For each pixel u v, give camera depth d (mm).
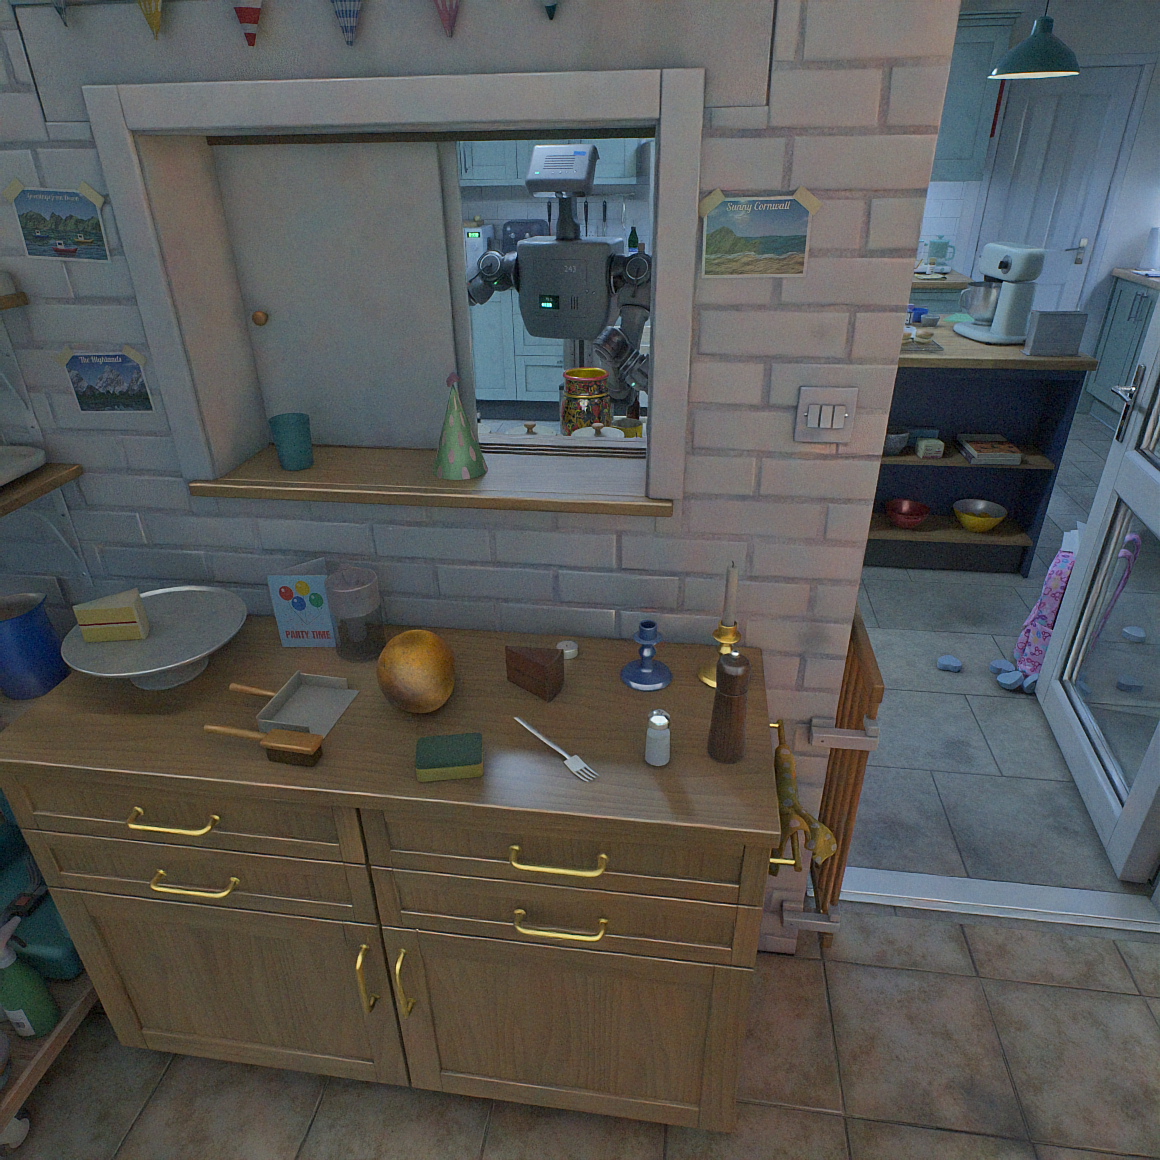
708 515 1350
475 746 1172
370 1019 1423
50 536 1564
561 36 1058
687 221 1127
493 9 1055
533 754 1203
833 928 1715
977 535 3360
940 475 3463
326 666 1417
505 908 1246
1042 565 3478
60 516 1534
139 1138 1506
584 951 1253
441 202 1359
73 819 1280
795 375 1219
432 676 1244
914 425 3379
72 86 1173
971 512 3412
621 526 1380
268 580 1409
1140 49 4468
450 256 1415
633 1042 1359
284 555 1511
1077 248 4922
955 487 3478
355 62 1106
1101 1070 1589
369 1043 1474
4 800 1792
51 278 1315
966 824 2167
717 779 1150
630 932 1231
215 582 1563
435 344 1471
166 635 1356
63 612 1654
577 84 1068
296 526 1474
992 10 4195
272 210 1400
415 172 1338
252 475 1460
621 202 5198
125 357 1361
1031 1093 1553
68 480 1447
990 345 3155
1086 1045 1634
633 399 2292
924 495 3514
